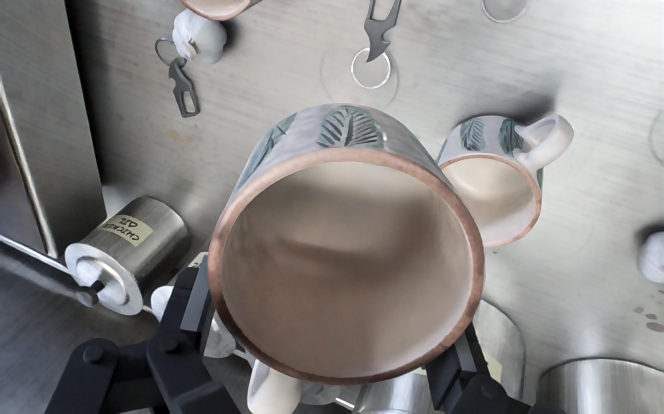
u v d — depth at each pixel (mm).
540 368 527
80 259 566
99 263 553
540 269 455
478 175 417
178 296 156
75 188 578
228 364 631
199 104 509
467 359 152
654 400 435
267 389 167
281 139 157
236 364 633
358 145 130
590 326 468
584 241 420
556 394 485
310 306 194
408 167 130
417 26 374
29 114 480
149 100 535
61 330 636
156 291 543
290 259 213
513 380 455
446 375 155
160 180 607
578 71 347
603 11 320
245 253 181
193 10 364
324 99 445
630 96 342
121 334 644
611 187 384
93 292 554
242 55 453
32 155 501
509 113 384
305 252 213
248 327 159
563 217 415
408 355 160
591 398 453
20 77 456
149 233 589
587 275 438
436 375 163
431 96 402
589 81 348
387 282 202
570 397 468
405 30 380
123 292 567
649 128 349
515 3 338
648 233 393
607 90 346
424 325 165
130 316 667
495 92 379
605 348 476
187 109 520
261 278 187
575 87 353
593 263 429
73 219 595
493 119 377
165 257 601
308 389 522
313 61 427
